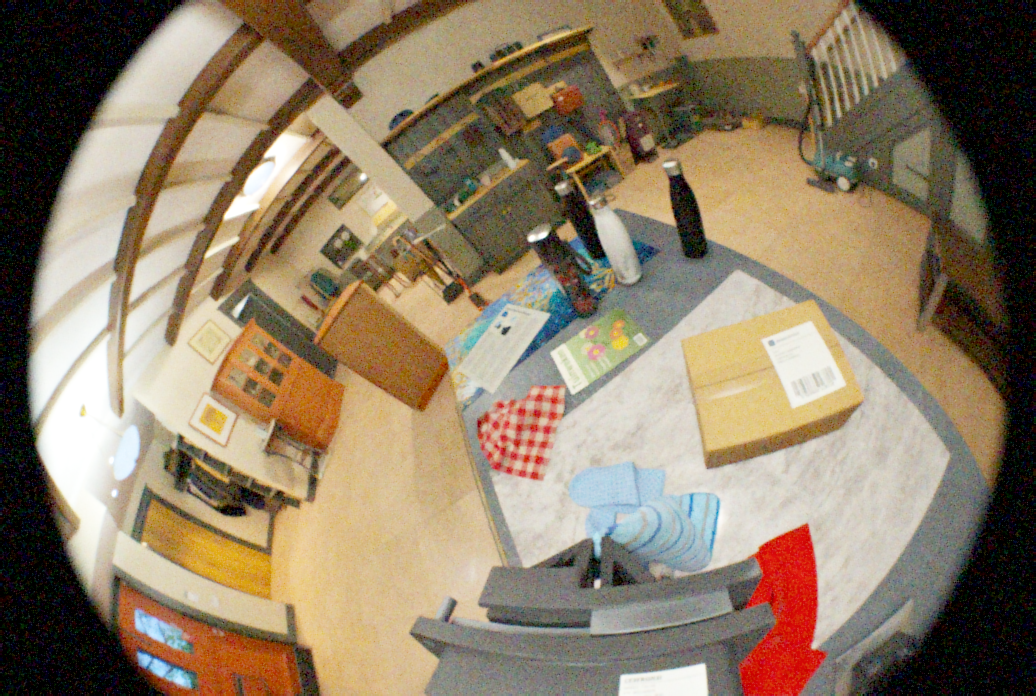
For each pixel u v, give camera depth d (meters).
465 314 2.821
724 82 1.855
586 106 2.304
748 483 0.323
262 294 3.738
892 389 0.191
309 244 5.073
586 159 2.487
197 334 2.116
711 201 1.751
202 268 1.860
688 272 0.609
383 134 1.946
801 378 0.263
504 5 1.315
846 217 0.898
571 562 0.100
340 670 1.081
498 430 0.654
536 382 0.700
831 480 0.229
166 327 1.515
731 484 0.340
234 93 0.549
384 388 2.045
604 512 0.432
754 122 1.839
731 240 1.464
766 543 0.252
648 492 0.410
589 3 1.379
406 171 2.246
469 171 2.458
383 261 6.053
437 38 1.447
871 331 0.651
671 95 2.053
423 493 1.782
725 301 0.510
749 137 1.900
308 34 0.485
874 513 0.143
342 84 1.266
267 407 2.584
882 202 0.648
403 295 4.575
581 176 2.832
